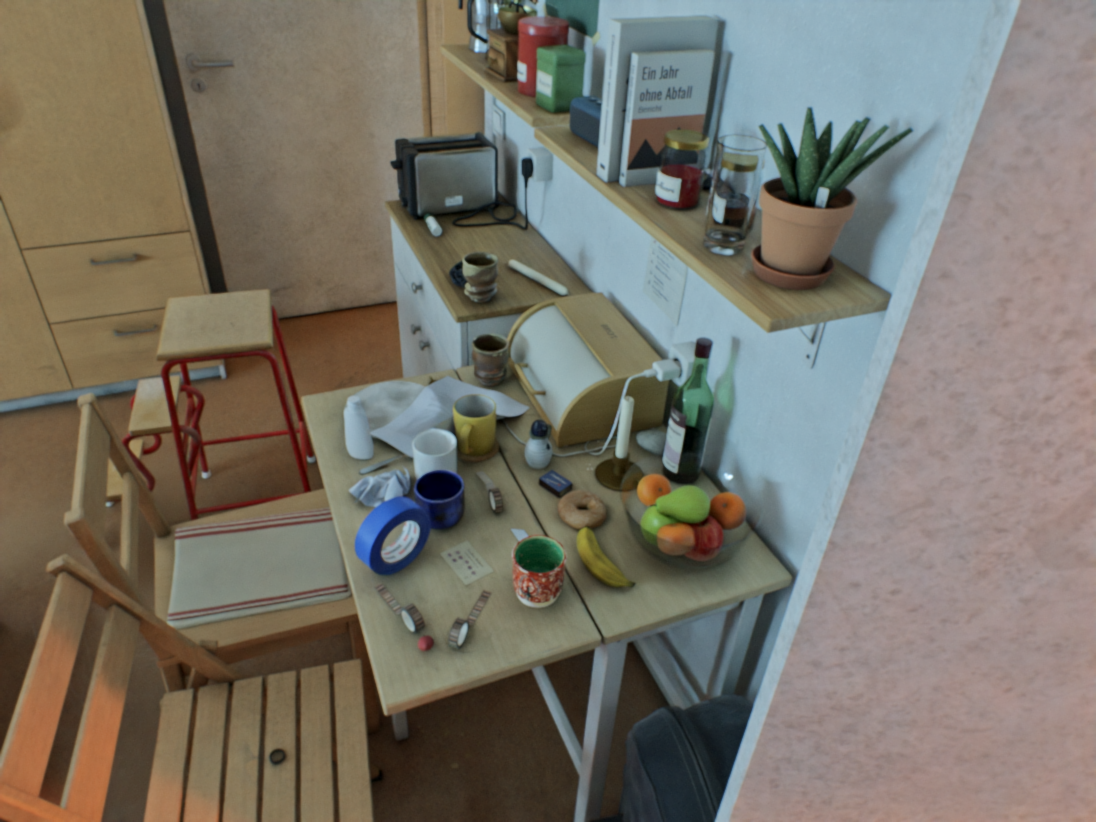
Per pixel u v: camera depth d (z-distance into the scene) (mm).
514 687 1986
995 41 311
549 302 1777
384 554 1299
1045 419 408
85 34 2239
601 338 1657
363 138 3095
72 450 2648
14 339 2631
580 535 1357
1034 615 494
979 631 506
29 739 1018
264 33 2764
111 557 1325
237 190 3025
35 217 2451
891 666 533
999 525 453
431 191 2163
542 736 1881
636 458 1574
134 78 2344
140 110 2396
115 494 2184
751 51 1209
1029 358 388
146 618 1322
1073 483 431
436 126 3214
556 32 1660
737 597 1306
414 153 2100
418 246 2070
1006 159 333
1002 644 512
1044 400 401
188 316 2101
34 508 2422
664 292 1602
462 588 1288
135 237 2601
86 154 2408
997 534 457
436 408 1647
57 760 1785
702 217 1221
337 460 1533
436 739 1864
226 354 2008
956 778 606
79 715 1876
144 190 2526
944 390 402
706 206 1259
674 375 1500
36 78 2253
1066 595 482
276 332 2314
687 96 1261
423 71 3086
